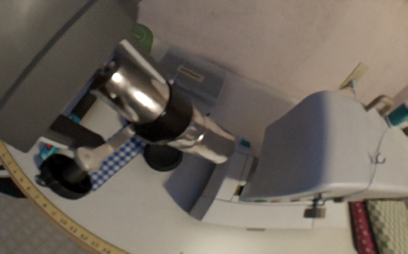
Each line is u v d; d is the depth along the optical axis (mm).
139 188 185
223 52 477
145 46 454
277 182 66
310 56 316
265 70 417
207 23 465
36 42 51
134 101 108
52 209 87
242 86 416
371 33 156
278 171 80
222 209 99
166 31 567
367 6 159
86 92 333
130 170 219
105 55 67
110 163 225
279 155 101
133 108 108
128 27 75
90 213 111
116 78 106
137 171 218
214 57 504
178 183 198
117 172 211
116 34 71
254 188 88
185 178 208
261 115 328
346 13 216
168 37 575
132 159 240
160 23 566
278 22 345
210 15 449
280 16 337
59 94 54
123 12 73
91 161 55
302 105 122
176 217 124
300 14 303
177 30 539
